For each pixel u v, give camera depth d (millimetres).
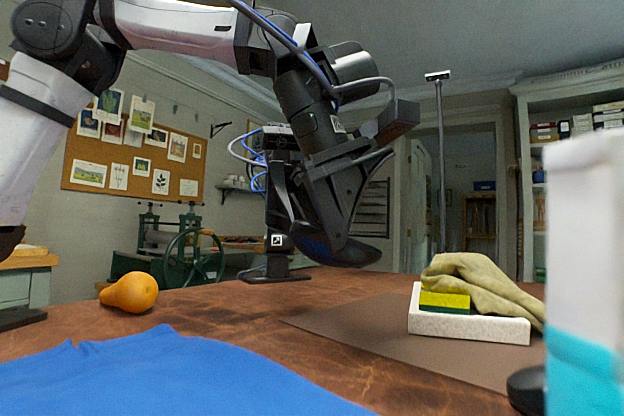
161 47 345
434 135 2785
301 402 206
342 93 338
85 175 1565
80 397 200
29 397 190
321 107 325
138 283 428
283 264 812
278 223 445
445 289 445
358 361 316
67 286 1486
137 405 195
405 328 426
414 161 3142
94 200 1619
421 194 3451
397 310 530
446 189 4923
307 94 323
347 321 461
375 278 922
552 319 92
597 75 1744
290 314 500
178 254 1483
